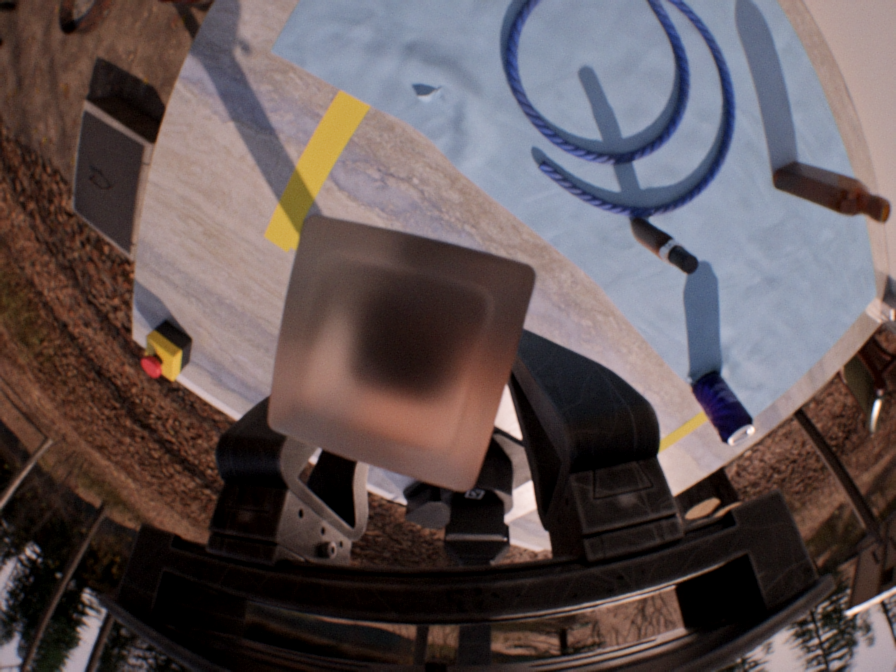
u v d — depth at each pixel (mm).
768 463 2425
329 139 298
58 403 2459
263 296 410
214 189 324
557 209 332
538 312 406
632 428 56
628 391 63
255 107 272
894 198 196
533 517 710
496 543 434
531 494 632
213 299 415
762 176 273
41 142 760
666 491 51
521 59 246
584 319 408
